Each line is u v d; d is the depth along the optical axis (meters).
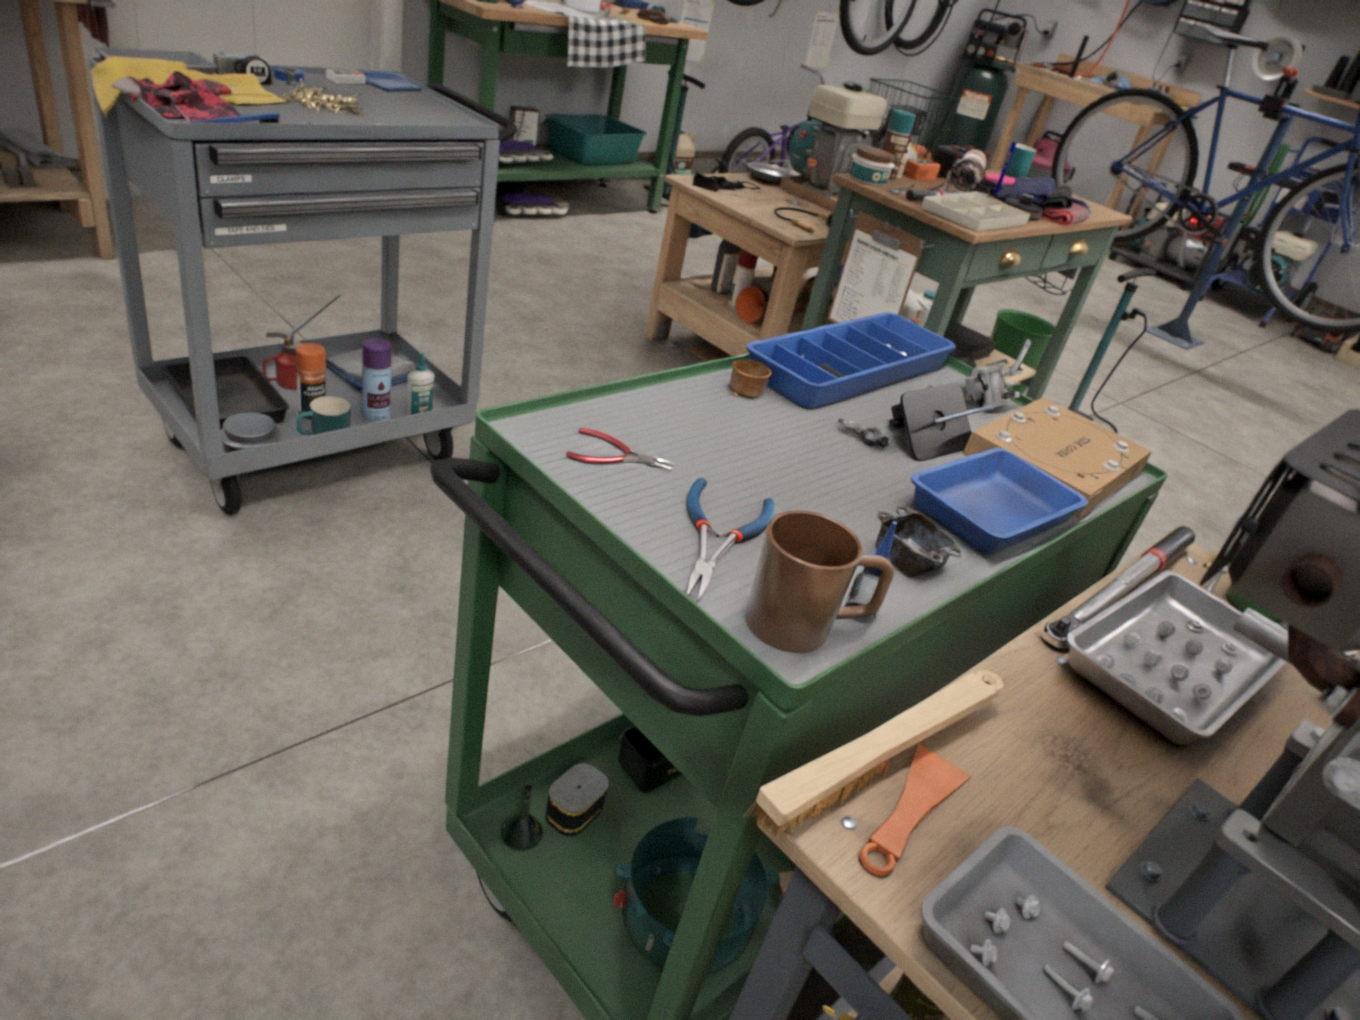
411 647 1.879
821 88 2.951
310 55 3.771
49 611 1.768
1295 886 0.591
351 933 1.374
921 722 0.764
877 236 2.491
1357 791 0.458
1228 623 1.001
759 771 0.787
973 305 4.465
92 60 1.777
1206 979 0.652
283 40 3.675
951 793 0.751
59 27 2.692
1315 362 4.846
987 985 0.581
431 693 1.789
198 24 3.453
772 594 0.762
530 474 0.932
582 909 1.310
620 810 1.463
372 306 3.150
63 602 1.793
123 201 1.941
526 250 3.881
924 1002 1.087
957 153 2.756
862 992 0.707
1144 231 4.394
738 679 0.823
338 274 3.313
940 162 2.796
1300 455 0.425
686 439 1.054
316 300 3.105
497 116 2.077
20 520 1.957
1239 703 0.862
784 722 0.748
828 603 0.758
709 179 2.992
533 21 3.632
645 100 4.900
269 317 2.938
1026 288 4.891
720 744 0.868
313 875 1.437
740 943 1.246
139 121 1.755
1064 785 0.784
